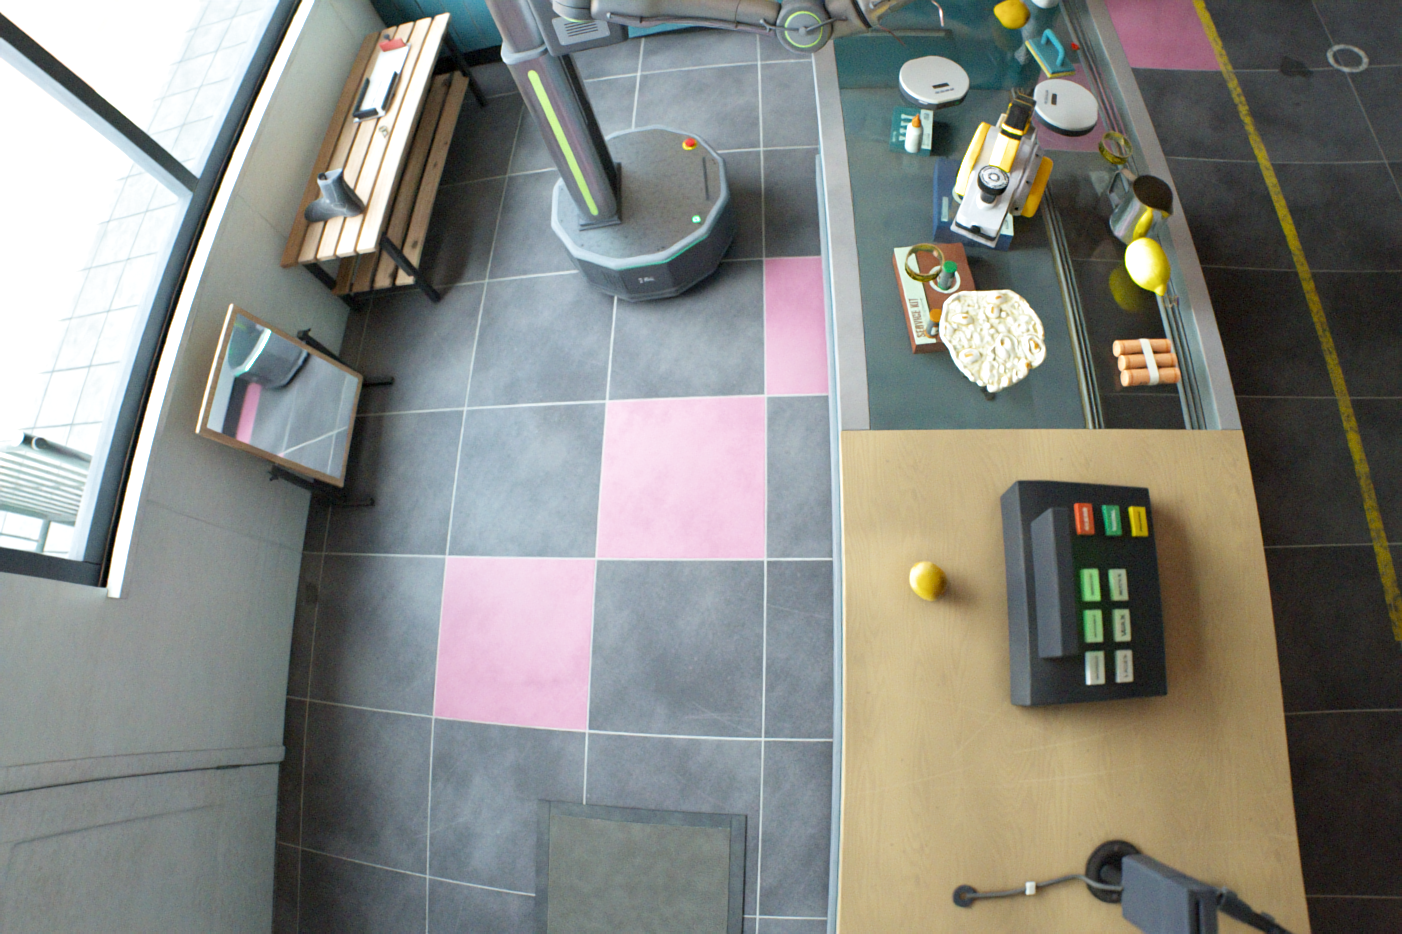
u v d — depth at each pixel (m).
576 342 2.228
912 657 0.913
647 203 2.033
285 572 2.090
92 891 1.293
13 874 1.150
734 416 2.072
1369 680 1.548
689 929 1.680
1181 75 2.203
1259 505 1.739
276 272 2.014
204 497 1.737
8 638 1.161
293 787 1.954
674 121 2.446
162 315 1.598
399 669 2.012
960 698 0.887
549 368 2.216
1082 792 0.822
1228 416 0.925
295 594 2.136
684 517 2.009
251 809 1.821
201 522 1.723
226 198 1.711
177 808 1.545
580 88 1.668
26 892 1.166
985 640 0.903
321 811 1.920
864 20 1.068
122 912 1.357
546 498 2.092
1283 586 1.663
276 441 1.848
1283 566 1.678
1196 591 0.866
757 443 2.038
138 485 1.467
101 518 1.421
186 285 1.635
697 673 1.881
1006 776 0.847
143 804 1.443
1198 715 0.819
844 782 0.881
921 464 0.985
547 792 1.847
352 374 2.155
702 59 2.530
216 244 1.685
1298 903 0.725
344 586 2.119
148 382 1.559
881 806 0.864
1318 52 2.143
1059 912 0.780
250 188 1.850
